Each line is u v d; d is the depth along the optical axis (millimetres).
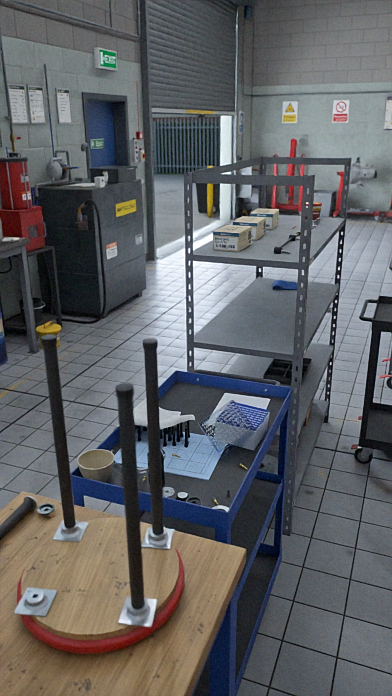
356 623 2119
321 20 10427
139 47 6820
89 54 5857
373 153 10887
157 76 7247
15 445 3317
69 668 961
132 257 5825
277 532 2209
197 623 1046
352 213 10953
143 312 5647
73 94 5681
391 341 4846
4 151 4850
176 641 1009
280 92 11113
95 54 5924
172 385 2101
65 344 4839
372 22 10147
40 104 5210
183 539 1257
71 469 3082
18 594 1071
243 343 2376
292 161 3094
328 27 10424
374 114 10648
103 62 6011
